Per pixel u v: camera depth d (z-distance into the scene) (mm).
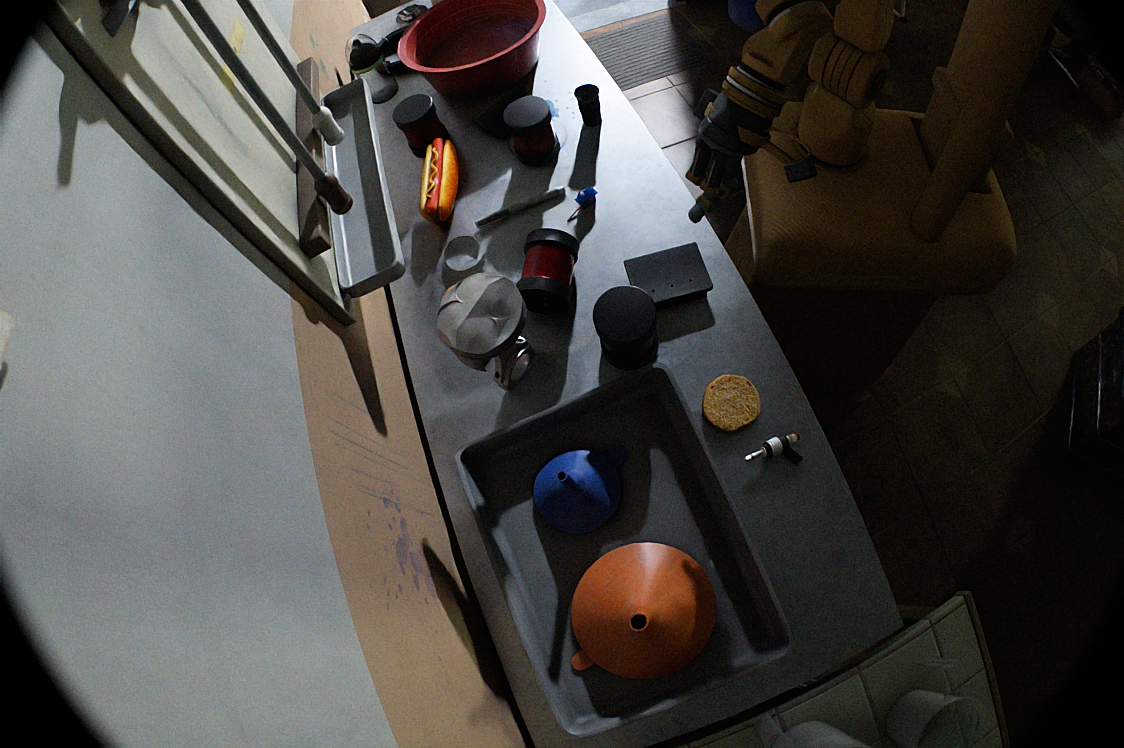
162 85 304
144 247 276
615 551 590
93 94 232
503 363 651
